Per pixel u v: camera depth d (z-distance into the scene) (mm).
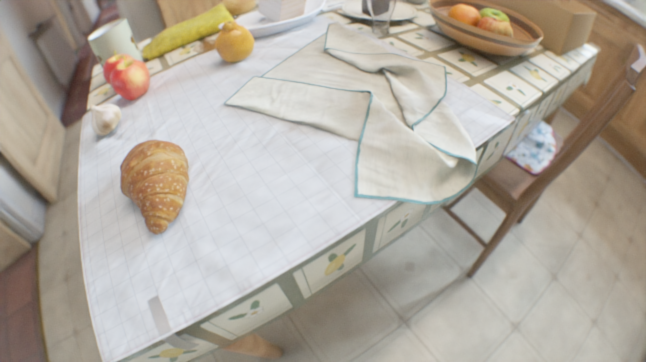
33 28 1521
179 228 277
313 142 337
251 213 283
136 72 407
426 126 341
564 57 497
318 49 486
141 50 617
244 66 470
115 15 4423
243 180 309
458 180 306
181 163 294
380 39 514
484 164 408
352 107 370
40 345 787
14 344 759
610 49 956
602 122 336
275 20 563
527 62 463
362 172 304
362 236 302
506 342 778
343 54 453
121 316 219
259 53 497
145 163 269
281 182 304
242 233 270
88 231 280
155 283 240
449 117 341
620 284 792
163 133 375
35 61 1622
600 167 1197
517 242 1003
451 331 835
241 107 392
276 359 828
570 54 514
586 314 763
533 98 384
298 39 524
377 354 819
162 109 414
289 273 1014
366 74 422
